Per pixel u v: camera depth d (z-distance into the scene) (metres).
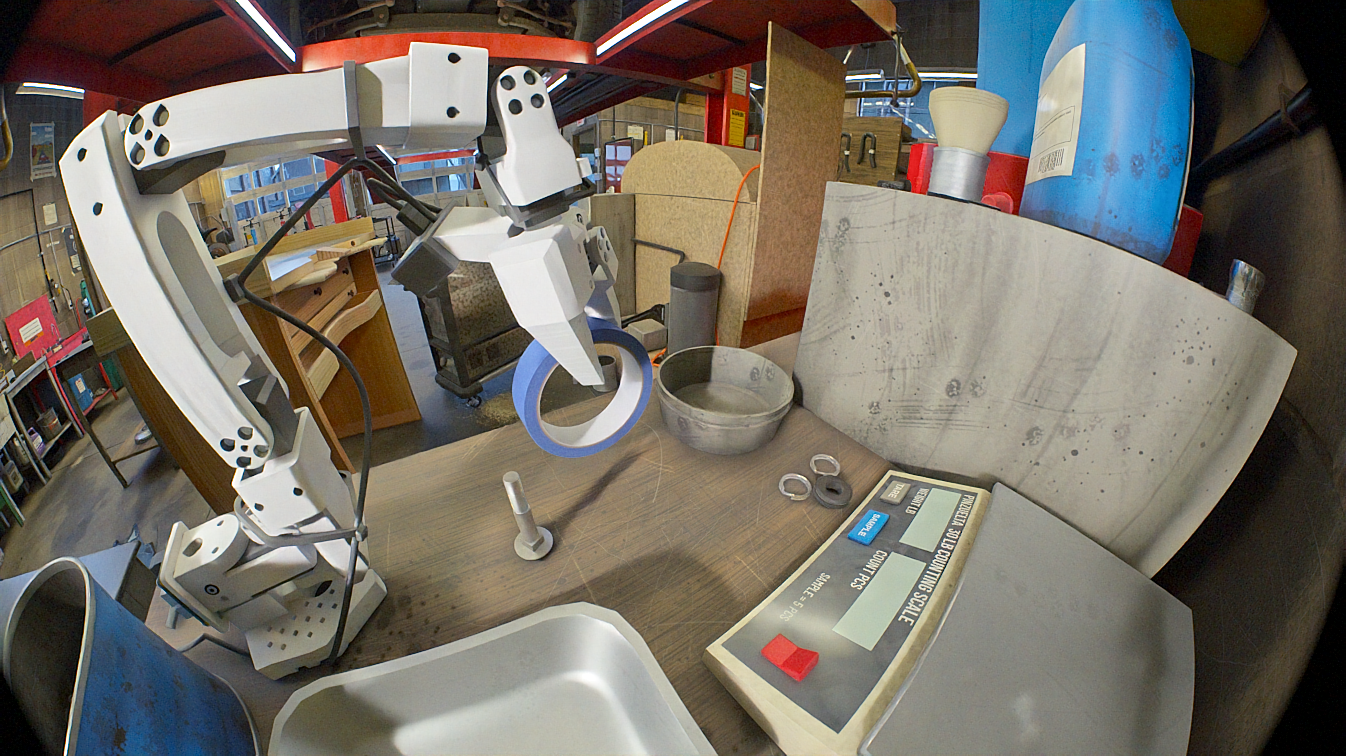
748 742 0.112
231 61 0.488
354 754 0.077
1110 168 0.103
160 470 1.025
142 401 0.395
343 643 0.125
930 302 0.213
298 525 0.115
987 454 0.196
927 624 0.110
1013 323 0.166
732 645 0.133
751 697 0.113
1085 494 0.135
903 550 0.155
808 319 0.312
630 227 1.469
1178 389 0.080
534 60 1.123
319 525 0.121
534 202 0.148
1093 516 0.129
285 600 0.125
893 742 0.068
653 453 0.287
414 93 0.088
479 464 0.266
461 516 0.220
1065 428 0.146
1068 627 0.079
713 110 1.777
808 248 1.124
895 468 0.264
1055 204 0.151
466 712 0.108
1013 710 0.062
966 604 0.104
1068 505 0.145
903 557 0.150
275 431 0.104
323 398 1.402
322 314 0.946
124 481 0.811
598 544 0.210
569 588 0.182
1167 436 0.087
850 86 4.574
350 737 0.081
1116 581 0.085
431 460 0.266
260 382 0.107
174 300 0.059
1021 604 0.096
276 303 0.557
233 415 0.083
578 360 0.194
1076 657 0.067
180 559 0.079
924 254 0.207
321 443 0.141
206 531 0.097
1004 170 0.348
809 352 0.321
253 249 0.994
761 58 1.104
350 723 0.084
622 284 1.574
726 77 1.552
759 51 1.096
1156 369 0.092
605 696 0.123
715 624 0.165
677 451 0.289
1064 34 0.100
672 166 1.167
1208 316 0.059
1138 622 0.062
